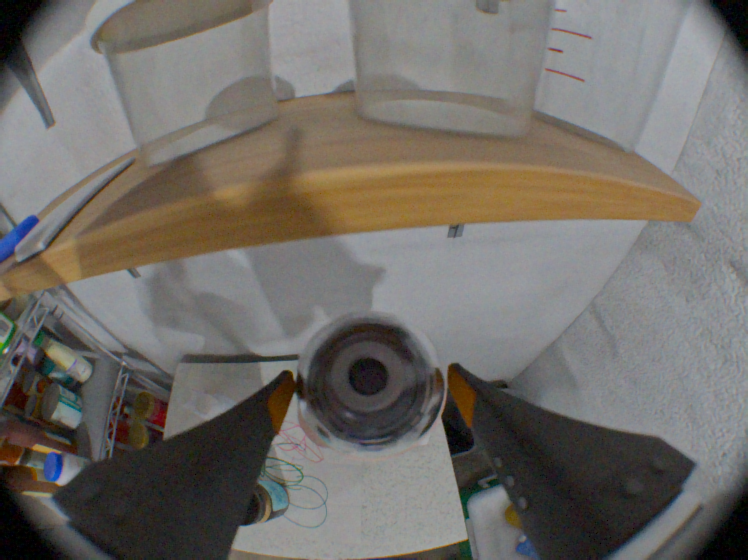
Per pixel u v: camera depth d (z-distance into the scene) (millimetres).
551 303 540
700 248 224
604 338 539
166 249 55
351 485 321
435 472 332
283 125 89
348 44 157
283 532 249
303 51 156
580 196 61
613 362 490
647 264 381
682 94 139
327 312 425
